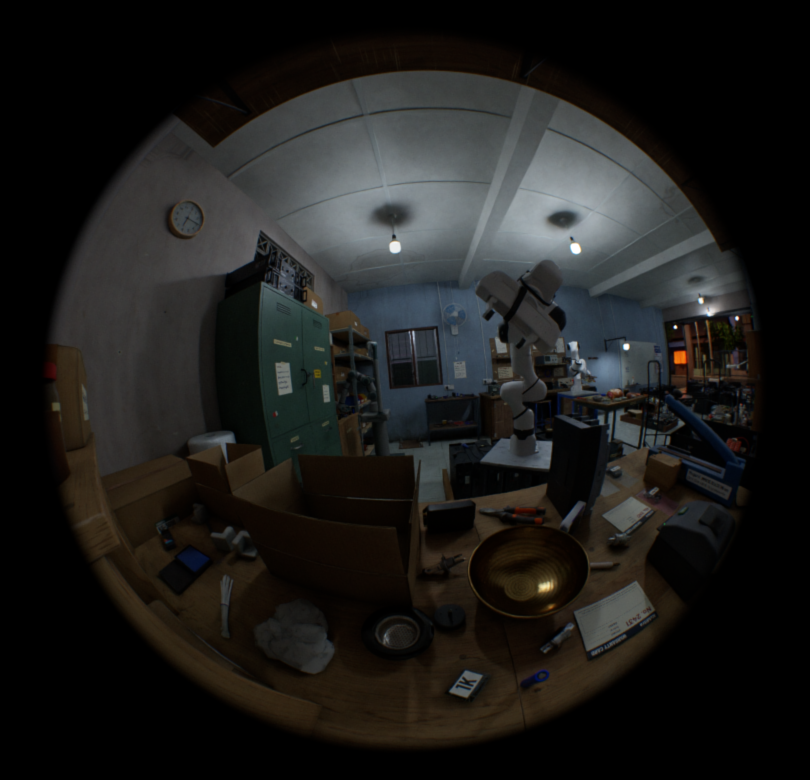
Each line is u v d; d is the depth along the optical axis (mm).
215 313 1014
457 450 2002
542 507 413
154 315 511
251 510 243
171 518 292
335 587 243
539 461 832
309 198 1317
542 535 292
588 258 2176
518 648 98
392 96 355
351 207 1599
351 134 682
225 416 1058
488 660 94
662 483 235
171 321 647
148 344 499
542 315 348
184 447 730
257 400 1017
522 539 311
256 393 1015
